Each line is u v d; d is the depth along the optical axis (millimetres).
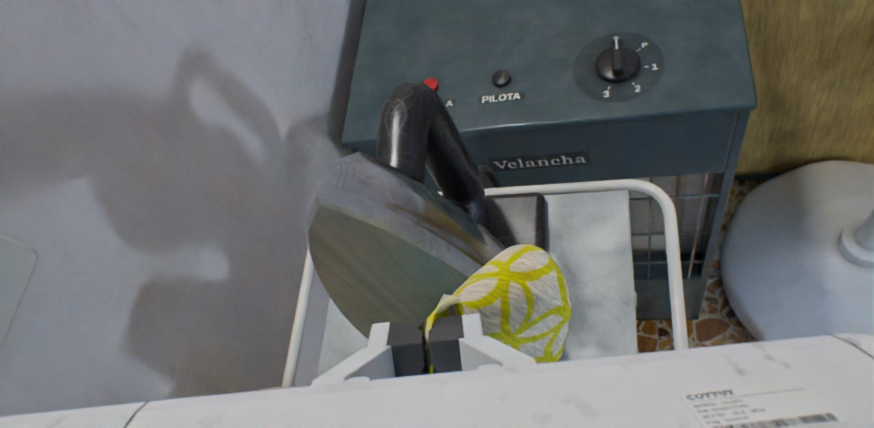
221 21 542
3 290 334
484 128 641
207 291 506
